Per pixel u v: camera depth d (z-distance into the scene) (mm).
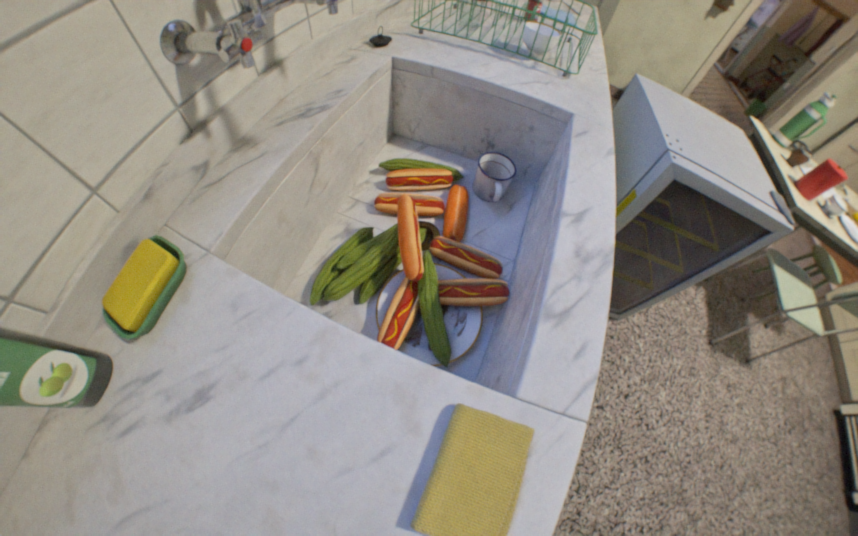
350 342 277
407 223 459
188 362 252
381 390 259
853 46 855
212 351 260
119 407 219
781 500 796
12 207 148
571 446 241
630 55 1796
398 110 648
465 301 489
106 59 179
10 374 126
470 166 684
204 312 277
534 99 491
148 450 206
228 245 337
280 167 378
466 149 674
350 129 514
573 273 325
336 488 217
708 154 530
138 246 264
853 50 857
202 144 332
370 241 532
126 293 238
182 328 267
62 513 158
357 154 587
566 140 468
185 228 321
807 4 1912
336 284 480
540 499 218
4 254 149
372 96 532
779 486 828
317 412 246
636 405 1053
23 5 103
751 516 781
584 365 277
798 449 903
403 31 588
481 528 194
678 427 1003
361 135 566
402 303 481
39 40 122
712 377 1105
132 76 212
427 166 632
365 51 533
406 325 465
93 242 239
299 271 541
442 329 458
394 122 686
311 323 283
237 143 392
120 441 204
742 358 1152
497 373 364
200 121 328
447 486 210
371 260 491
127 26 181
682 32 1437
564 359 280
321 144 449
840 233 634
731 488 852
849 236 637
